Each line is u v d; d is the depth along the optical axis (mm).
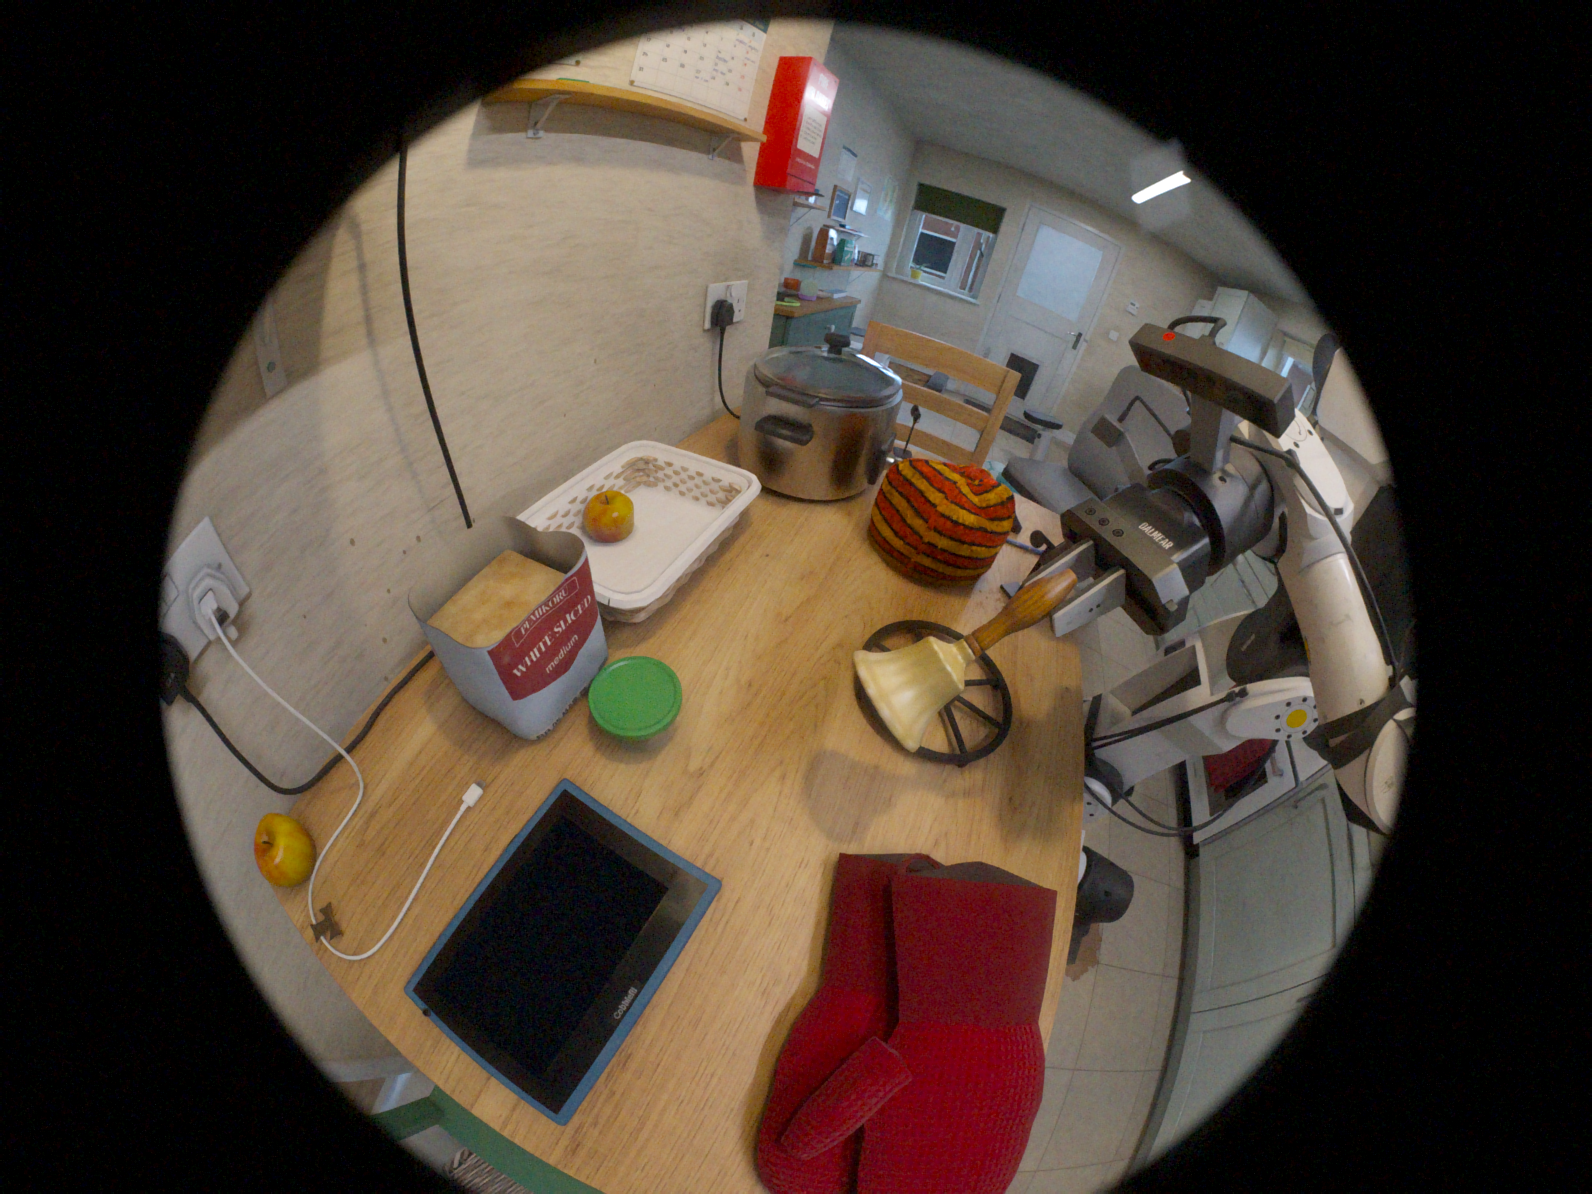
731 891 330
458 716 373
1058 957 317
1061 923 339
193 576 130
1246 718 342
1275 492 195
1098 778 536
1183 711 408
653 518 599
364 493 292
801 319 1387
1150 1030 766
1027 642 573
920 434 1112
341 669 328
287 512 217
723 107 348
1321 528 155
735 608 521
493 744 366
